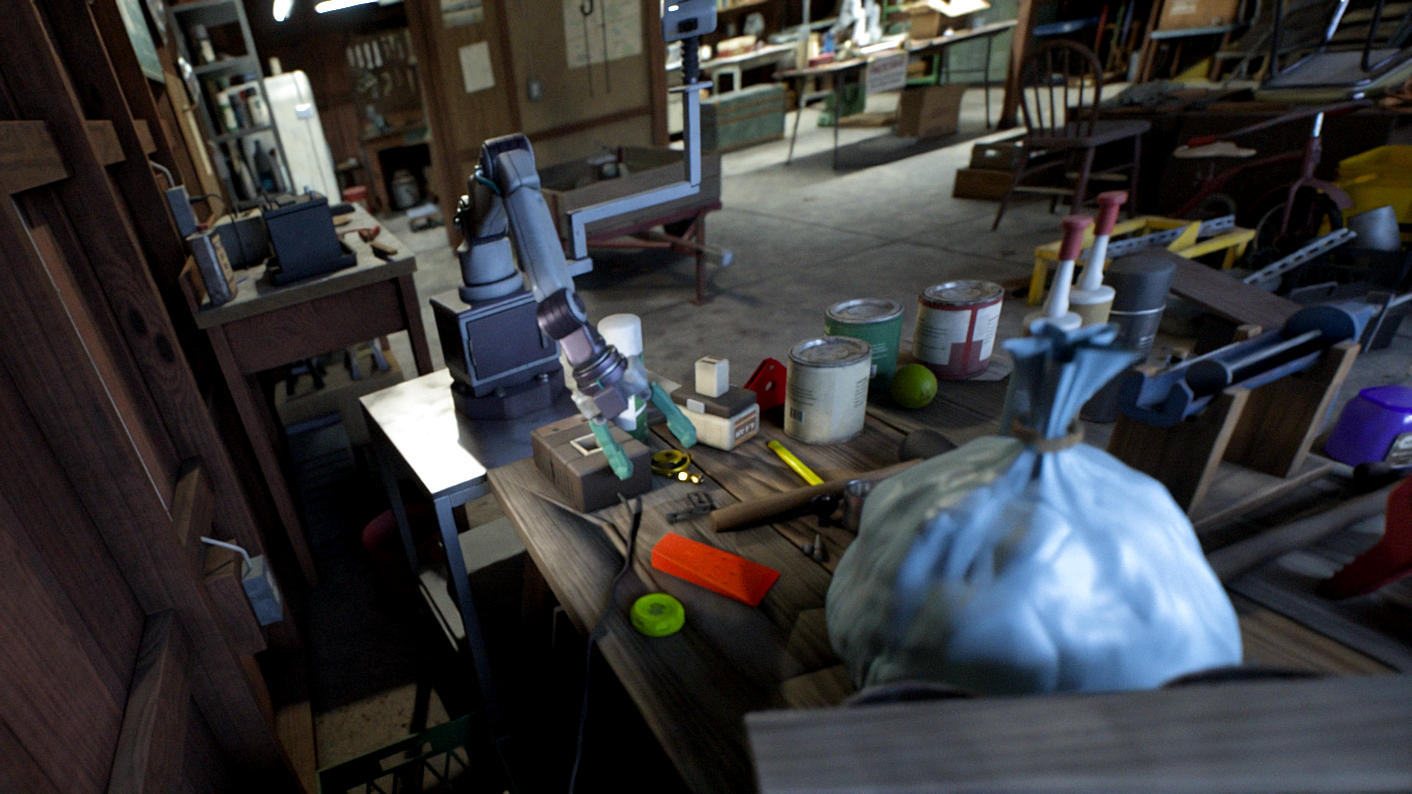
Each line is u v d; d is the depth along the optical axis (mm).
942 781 386
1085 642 496
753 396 1060
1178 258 2476
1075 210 3441
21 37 1208
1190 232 2542
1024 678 511
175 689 1018
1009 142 4410
